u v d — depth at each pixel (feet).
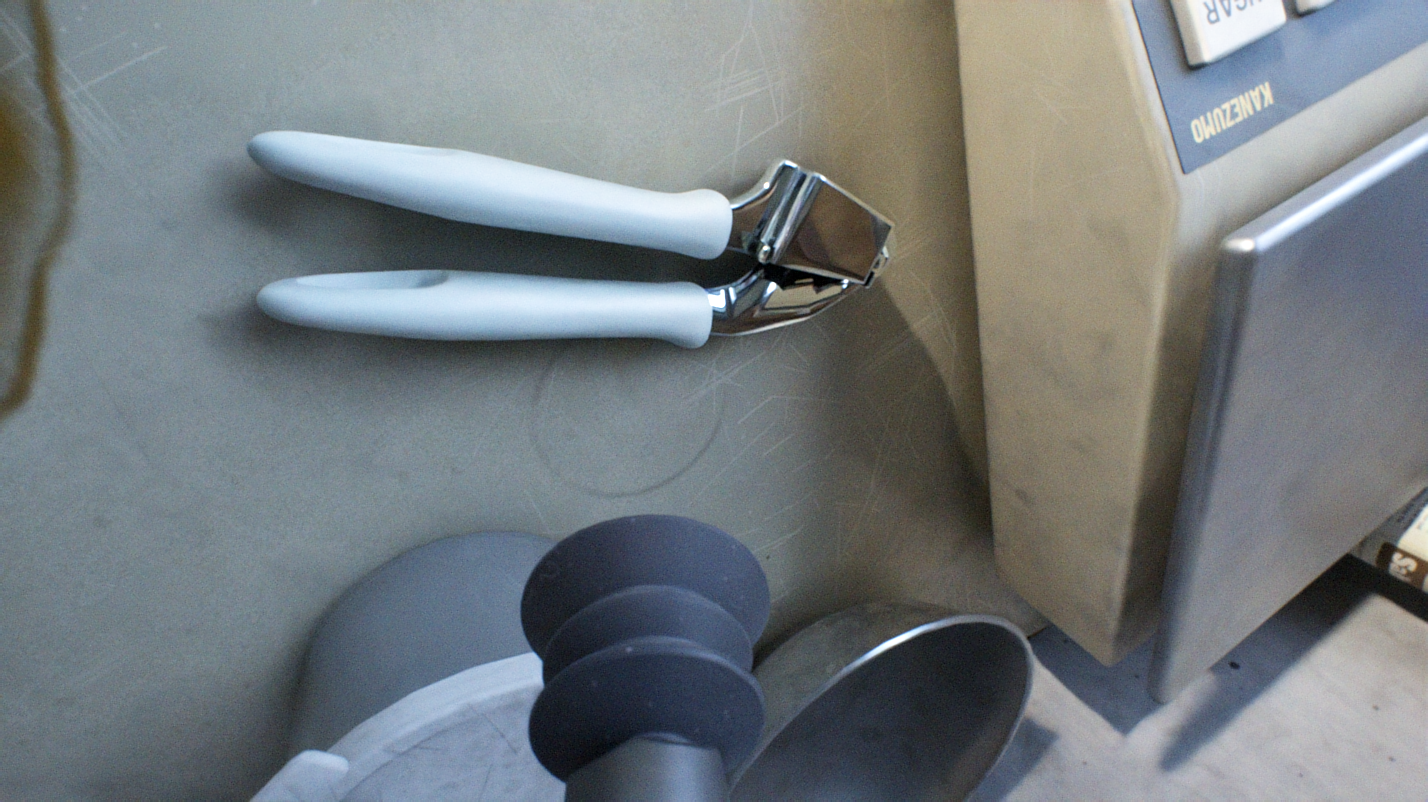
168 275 0.485
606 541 0.201
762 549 0.908
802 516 0.917
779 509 0.890
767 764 1.074
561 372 0.663
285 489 0.587
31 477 0.498
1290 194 0.620
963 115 0.700
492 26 0.513
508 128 0.548
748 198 0.621
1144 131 0.537
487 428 0.651
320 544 0.622
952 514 1.083
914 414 0.935
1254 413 0.638
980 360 0.952
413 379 0.599
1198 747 1.204
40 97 0.417
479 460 0.662
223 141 0.468
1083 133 0.584
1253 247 0.518
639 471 0.758
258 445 0.562
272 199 0.495
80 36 0.414
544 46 0.535
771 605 0.968
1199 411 0.627
